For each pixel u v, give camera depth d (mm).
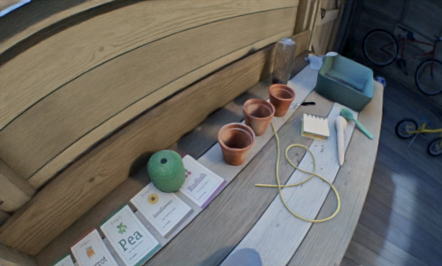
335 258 284
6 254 158
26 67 183
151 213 349
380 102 655
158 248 301
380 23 2376
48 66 215
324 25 1312
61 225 283
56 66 227
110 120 374
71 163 329
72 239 284
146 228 329
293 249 307
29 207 210
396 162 1414
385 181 1281
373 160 449
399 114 1951
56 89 247
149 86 417
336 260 281
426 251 773
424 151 1495
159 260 287
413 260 763
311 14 864
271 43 770
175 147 476
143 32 332
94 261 261
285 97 564
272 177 421
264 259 296
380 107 629
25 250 207
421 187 1188
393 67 2628
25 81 190
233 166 441
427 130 1354
